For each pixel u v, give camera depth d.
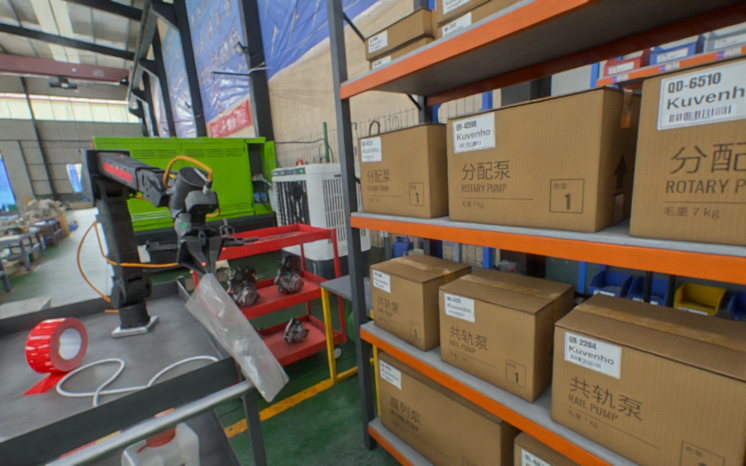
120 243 0.823
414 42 0.987
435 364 1.011
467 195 0.828
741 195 0.471
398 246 3.398
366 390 1.368
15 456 0.461
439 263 1.217
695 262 0.507
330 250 3.174
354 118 5.152
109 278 4.521
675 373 0.569
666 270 0.535
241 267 1.880
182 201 0.634
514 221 0.744
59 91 22.689
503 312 0.831
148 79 20.619
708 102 0.479
